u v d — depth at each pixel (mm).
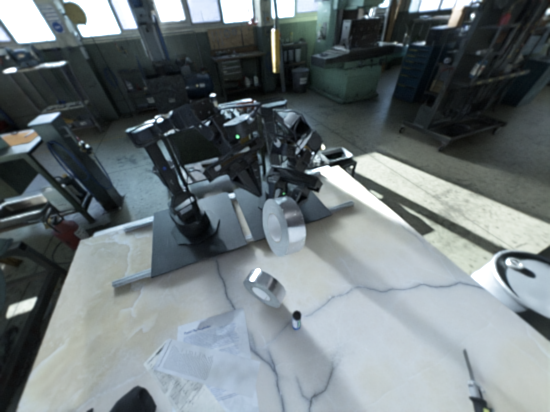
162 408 518
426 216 2064
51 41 4003
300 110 4437
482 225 1940
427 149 2970
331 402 506
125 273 806
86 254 886
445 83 2529
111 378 569
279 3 4898
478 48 2420
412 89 4231
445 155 2829
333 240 855
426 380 524
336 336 606
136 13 3307
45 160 3506
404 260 769
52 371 590
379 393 512
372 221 915
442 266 742
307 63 5887
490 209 2076
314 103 4701
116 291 754
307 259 798
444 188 2346
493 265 1018
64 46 3831
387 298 674
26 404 541
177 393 536
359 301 673
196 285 750
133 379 564
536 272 997
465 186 2348
